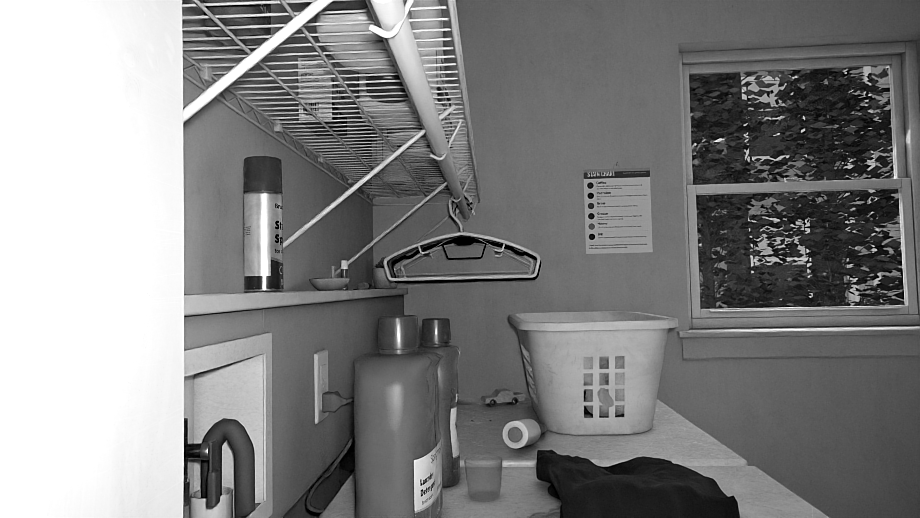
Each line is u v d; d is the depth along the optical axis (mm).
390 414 819
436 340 1101
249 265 936
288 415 915
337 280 1302
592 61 2141
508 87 2151
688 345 2070
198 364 635
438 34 1127
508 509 953
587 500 795
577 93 2139
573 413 1403
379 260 2147
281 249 957
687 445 1304
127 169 317
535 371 1453
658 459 1047
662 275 2098
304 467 986
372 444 821
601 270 2108
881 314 2141
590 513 791
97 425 289
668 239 2102
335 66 1205
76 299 276
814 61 2211
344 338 1269
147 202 334
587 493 798
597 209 2115
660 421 1533
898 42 2174
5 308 247
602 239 2110
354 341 1359
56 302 264
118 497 304
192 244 852
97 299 290
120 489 305
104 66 301
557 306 2110
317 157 1480
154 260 340
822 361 2060
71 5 279
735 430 2064
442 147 1022
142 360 326
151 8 344
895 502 2030
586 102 2136
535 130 2140
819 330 2034
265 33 783
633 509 784
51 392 260
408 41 587
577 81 2141
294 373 947
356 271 1874
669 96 2123
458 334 2123
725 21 2125
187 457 685
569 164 2129
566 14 2153
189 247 844
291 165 1285
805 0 2115
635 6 2142
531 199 2130
